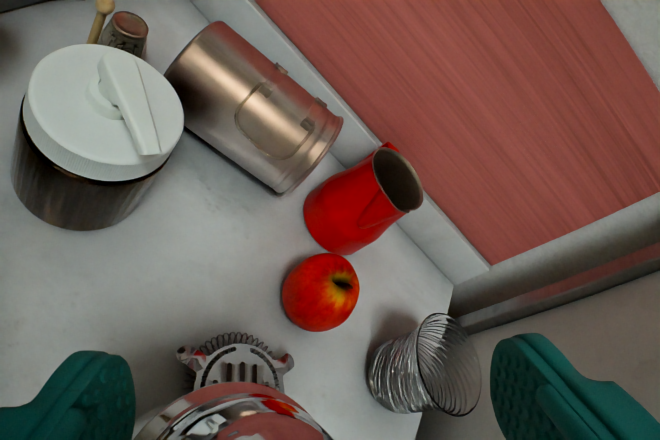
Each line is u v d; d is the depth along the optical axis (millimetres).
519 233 485
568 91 381
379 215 361
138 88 208
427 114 442
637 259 374
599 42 349
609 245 459
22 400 189
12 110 258
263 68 331
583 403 72
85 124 202
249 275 338
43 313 220
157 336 263
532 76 386
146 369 248
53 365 211
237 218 358
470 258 516
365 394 361
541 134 413
